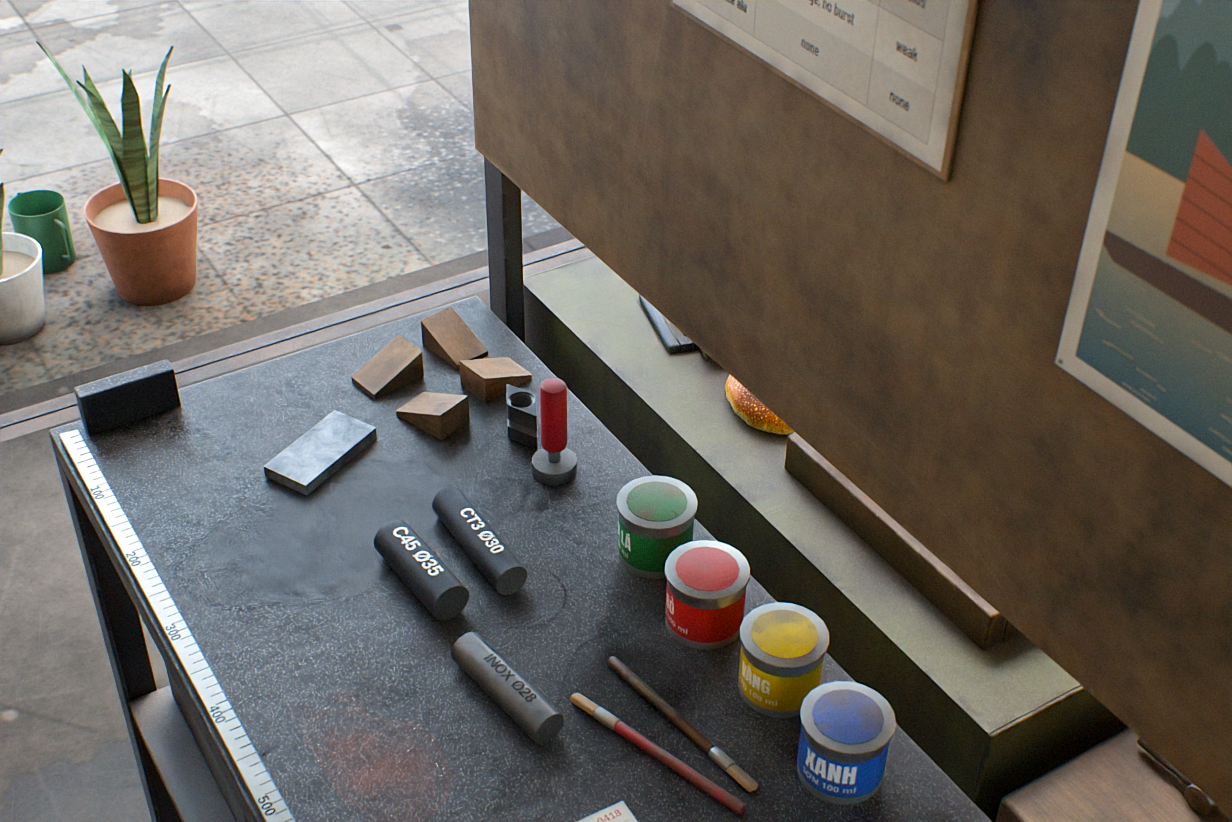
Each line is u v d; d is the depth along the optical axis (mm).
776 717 1203
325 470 1413
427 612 1287
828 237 1089
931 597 1299
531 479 1424
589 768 1161
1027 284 929
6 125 3753
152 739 1663
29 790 2189
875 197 1029
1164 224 822
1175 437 863
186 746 1656
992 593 1056
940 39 921
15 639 2418
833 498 1382
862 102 1003
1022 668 1247
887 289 1049
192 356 3015
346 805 1131
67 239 3181
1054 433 950
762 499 1406
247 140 3713
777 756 1172
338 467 1430
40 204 3254
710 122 1174
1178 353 842
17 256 3058
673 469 1513
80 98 2942
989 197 933
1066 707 1234
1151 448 884
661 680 1231
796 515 1390
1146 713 960
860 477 1151
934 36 925
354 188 3540
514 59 1427
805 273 1128
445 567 1287
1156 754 1226
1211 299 811
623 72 1263
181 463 1435
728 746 1179
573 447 1462
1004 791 1256
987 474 1019
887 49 965
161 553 1339
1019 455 985
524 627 1275
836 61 1013
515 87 1444
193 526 1367
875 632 1288
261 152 3667
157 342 3051
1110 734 1309
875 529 1340
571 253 3329
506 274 1627
